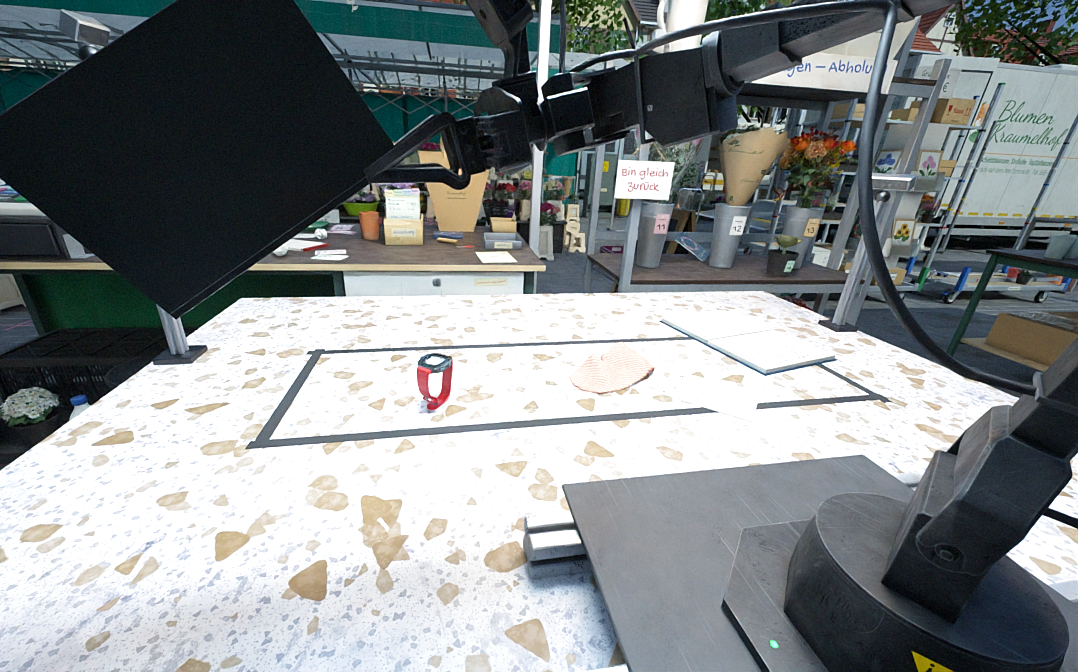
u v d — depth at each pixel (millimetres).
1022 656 224
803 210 1641
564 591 383
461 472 521
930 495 250
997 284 4290
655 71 313
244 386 686
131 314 1845
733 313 1142
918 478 487
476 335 924
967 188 5850
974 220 6963
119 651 322
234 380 702
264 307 1028
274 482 492
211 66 272
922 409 712
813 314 1164
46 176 264
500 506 473
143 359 1447
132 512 444
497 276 1265
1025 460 213
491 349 860
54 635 331
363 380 721
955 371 204
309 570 391
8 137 252
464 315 1037
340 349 829
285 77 287
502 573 397
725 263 1677
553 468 536
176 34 261
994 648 227
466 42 3958
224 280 318
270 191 307
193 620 346
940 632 234
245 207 306
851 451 595
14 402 1318
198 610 353
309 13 3699
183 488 478
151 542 411
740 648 300
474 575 394
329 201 323
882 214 955
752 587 334
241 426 588
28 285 1683
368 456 541
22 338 2643
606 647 340
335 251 1301
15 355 1535
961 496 219
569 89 328
